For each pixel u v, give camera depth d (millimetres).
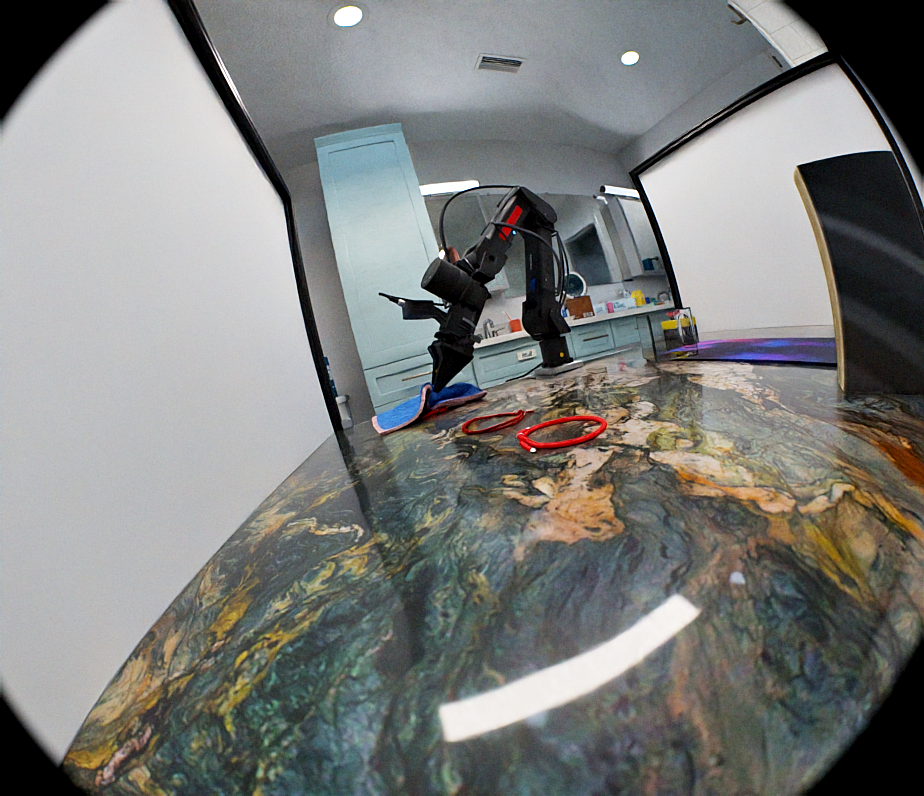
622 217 1900
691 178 483
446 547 125
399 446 336
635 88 1003
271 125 1034
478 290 490
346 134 1069
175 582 105
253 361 301
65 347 62
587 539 102
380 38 659
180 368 166
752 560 53
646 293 2126
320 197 1589
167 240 148
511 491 162
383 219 1195
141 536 94
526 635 68
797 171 64
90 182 53
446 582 101
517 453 218
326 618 90
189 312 184
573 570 88
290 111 990
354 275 1203
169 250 153
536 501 143
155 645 62
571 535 108
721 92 646
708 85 688
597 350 1468
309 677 62
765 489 75
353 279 1198
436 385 503
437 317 497
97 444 80
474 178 1764
